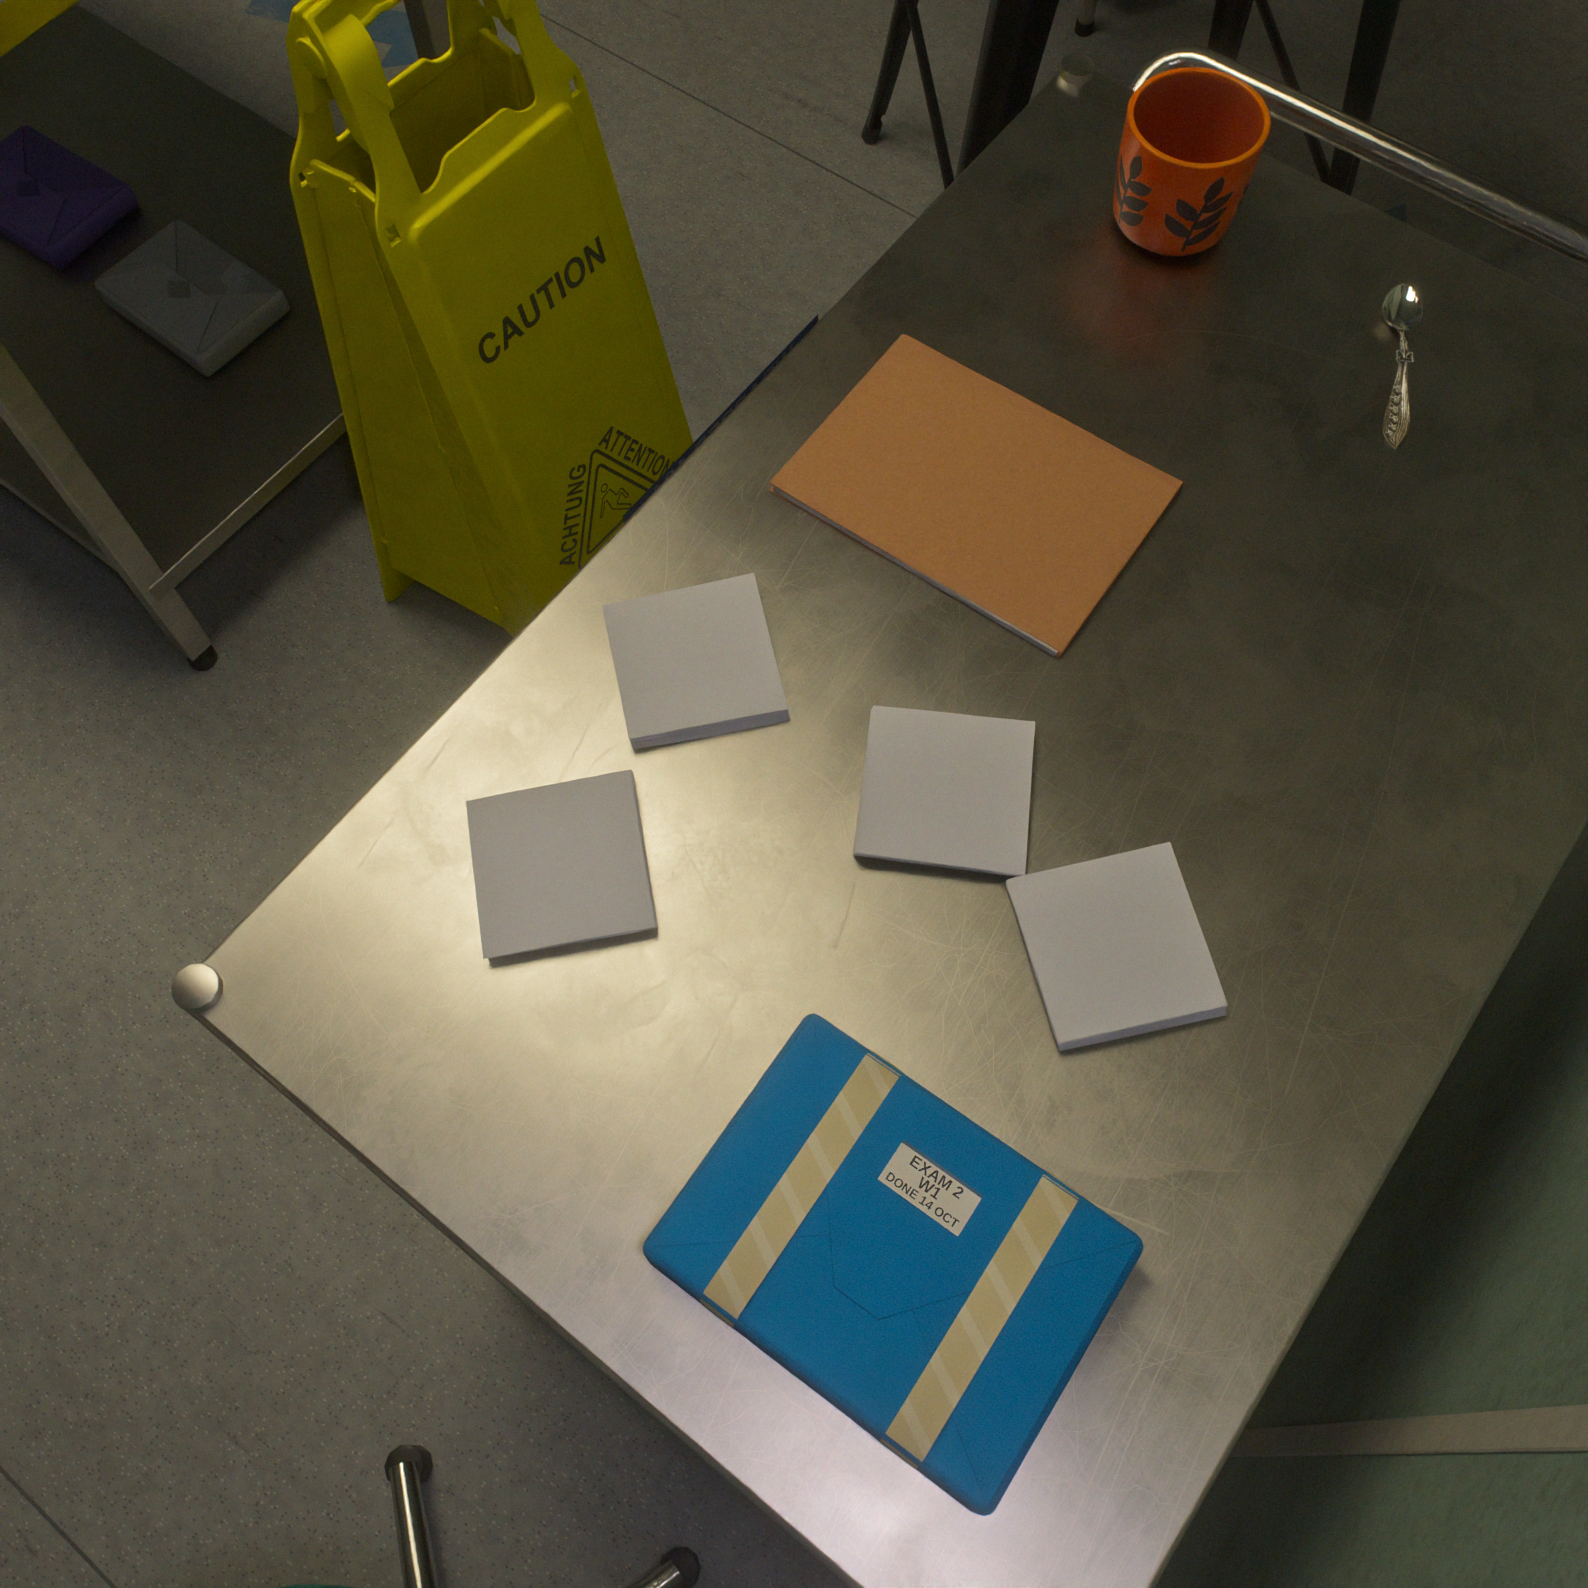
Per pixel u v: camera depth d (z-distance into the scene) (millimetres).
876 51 2415
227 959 765
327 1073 738
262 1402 1535
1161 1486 653
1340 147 1028
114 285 1891
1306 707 822
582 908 763
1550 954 1119
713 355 2139
